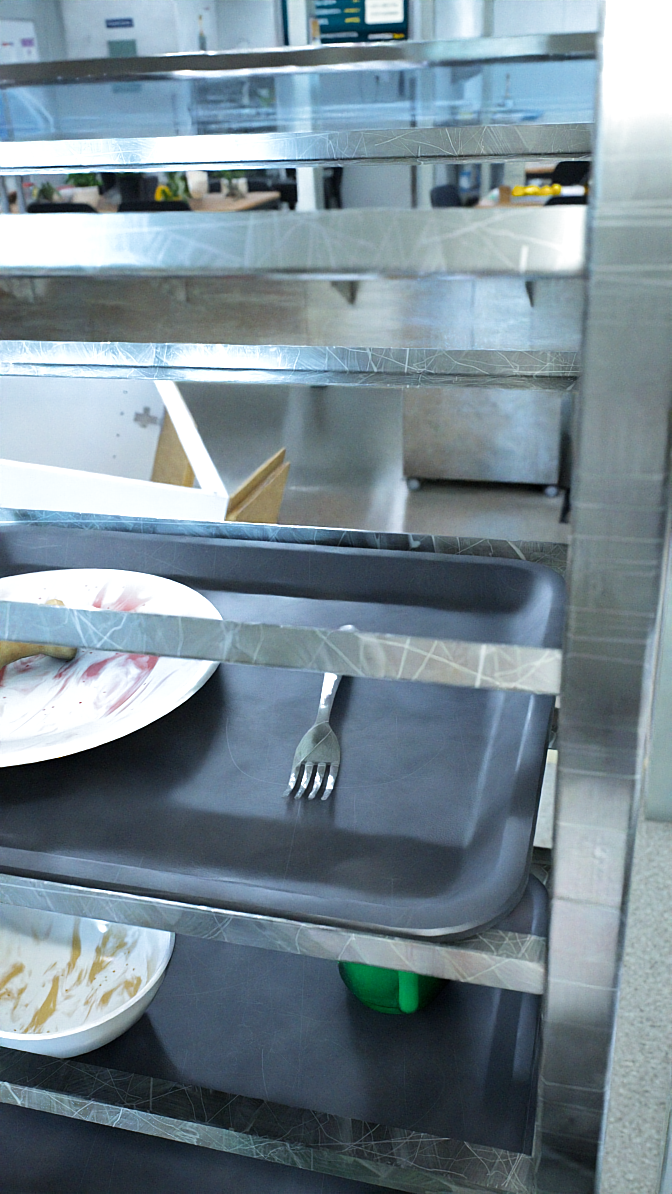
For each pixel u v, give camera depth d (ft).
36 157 2.277
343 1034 2.340
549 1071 1.227
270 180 42.945
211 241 0.985
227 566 2.474
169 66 12.146
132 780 1.779
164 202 19.477
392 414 15.791
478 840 1.580
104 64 12.323
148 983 2.232
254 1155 1.575
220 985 2.481
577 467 0.908
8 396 7.502
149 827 1.666
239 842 1.624
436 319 11.831
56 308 12.969
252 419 15.876
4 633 1.258
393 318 11.951
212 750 1.848
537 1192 1.326
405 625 2.227
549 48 11.083
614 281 0.832
